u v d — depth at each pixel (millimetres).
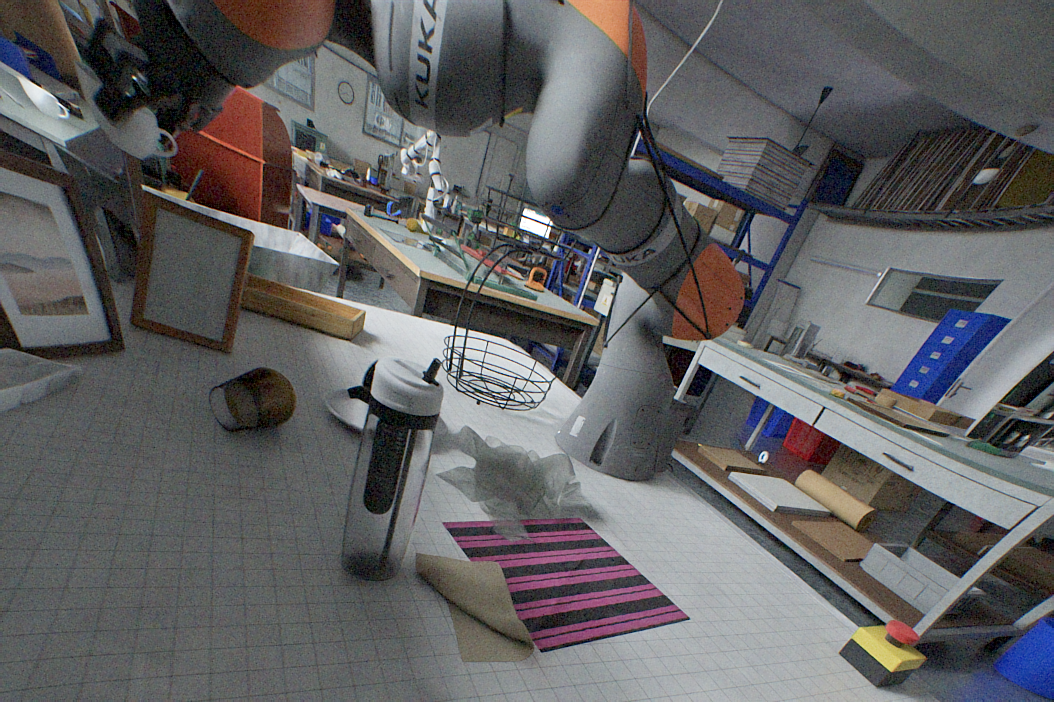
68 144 1954
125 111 771
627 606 745
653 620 736
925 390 6614
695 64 6616
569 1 661
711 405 6231
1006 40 4274
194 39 712
